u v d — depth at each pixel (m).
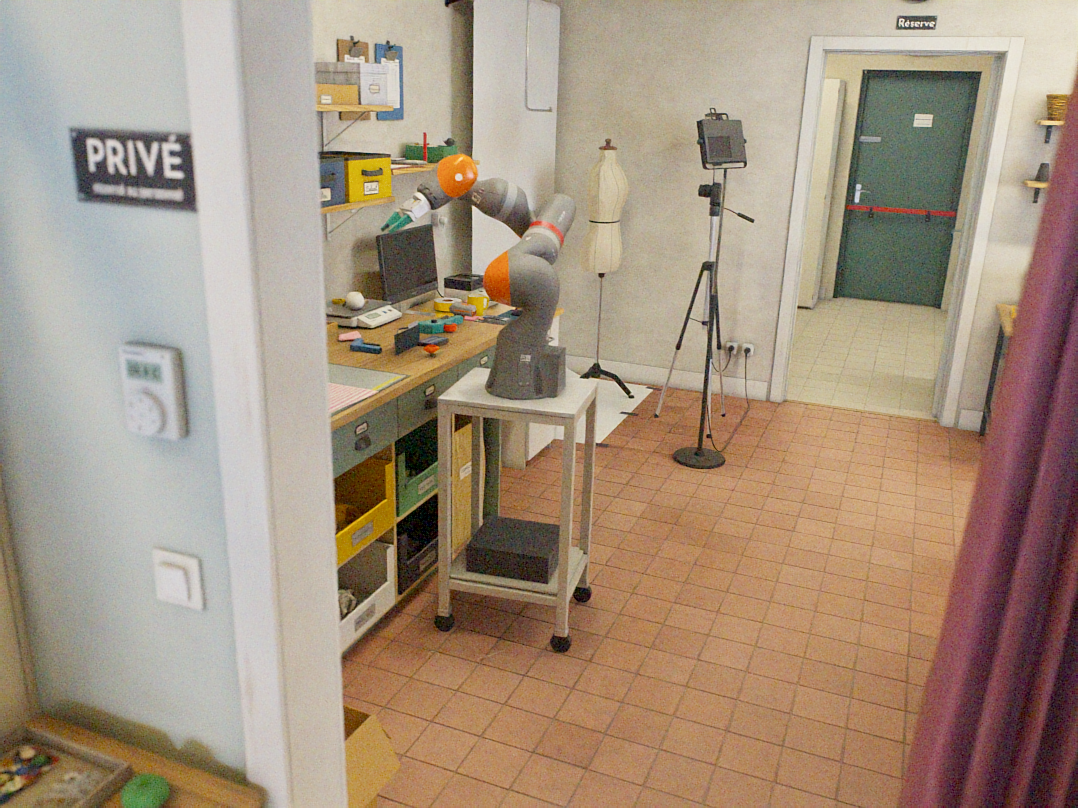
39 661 1.477
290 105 1.102
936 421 5.506
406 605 3.359
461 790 2.474
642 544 3.876
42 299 1.242
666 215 5.720
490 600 3.410
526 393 2.930
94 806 1.273
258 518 1.184
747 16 5.221
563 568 2.994
